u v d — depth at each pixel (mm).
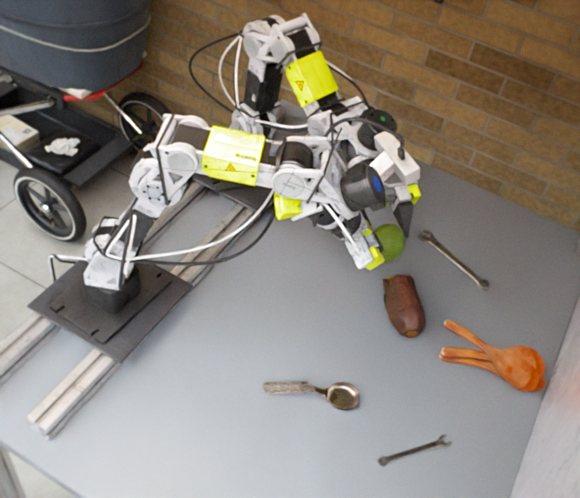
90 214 2492
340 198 926
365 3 1956
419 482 1093
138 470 1043
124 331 1158
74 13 1845
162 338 1214
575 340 1215
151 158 949
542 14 1736
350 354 1246
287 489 1055
